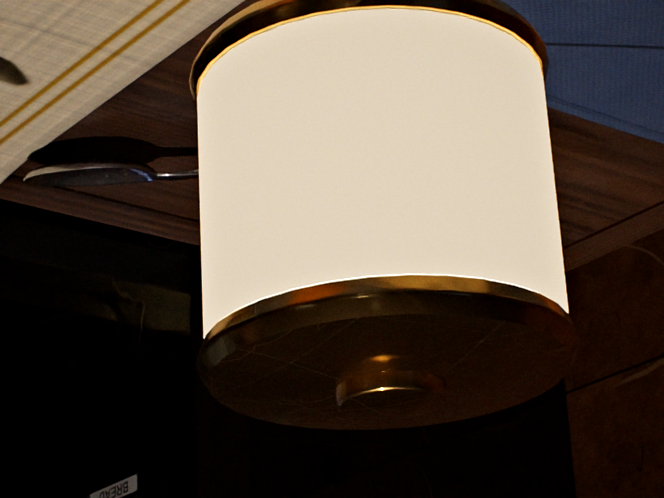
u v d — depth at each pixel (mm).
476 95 389
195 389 1440
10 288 1724
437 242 371
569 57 775
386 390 389
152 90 789
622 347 1668
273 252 378
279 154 384
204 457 1423
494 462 1621
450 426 1602
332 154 379
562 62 779
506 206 383
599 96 811
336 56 387
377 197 374
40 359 1649
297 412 418
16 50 747
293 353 380
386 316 365
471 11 396
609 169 891
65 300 1633
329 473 1497
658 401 1620
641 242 1675
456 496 1579
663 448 1604
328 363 385
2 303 1731
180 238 944
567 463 1681
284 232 377
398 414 405
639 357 1649
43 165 853
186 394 1445
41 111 798
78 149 839
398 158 377
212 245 397
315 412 418
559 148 866
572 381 1711
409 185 375
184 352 1460
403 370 390
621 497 1632
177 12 725
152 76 777
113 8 719
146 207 905
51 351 1635
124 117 812
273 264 377
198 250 1489
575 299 1729
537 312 376
